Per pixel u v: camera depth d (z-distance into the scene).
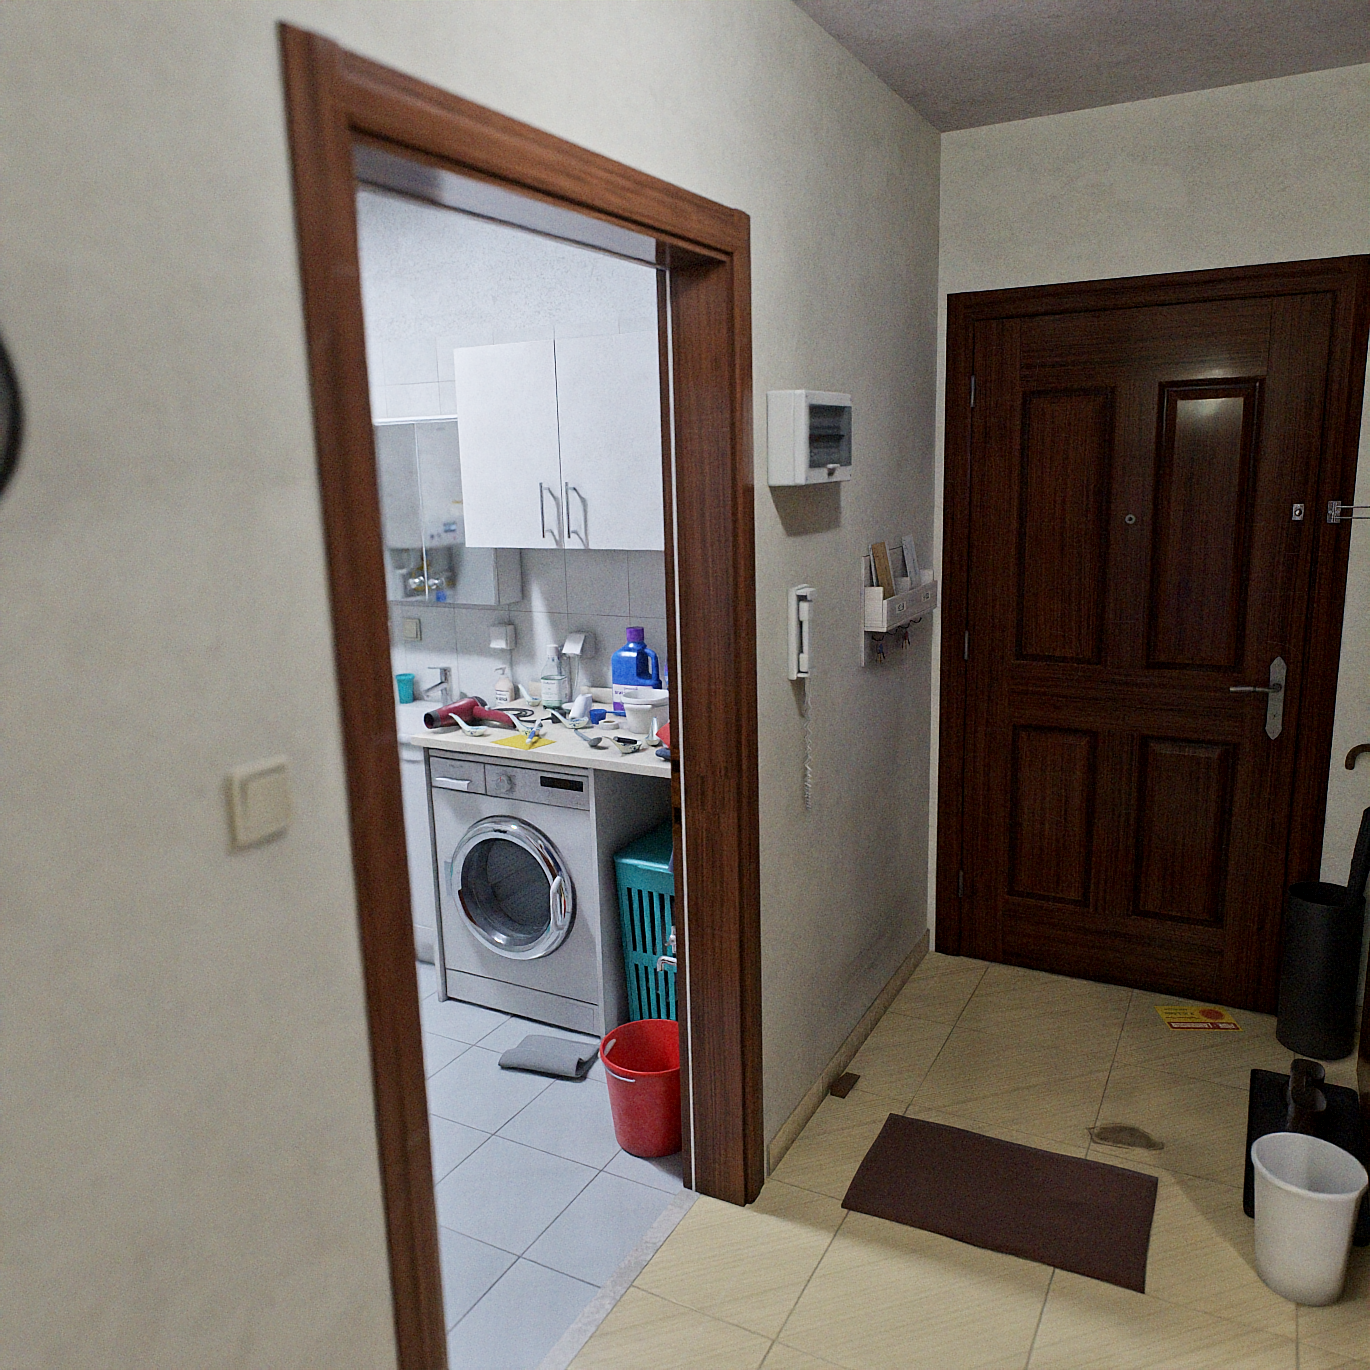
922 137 3.188
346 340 1.289
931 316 3.388
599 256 3.480
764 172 2.279
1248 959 3.347
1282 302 2.994
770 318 2.355
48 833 1.027
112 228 1.041
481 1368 2.130
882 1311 2.243
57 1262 1.065
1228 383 3.098
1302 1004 3.108
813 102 2.477
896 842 3.447
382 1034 1.432
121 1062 1.111
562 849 3.246
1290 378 3.018
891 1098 2.983
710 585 2.305
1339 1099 2.912
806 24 2.414
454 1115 2.959
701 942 2.483
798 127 2.414
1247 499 3.131
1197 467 3.167
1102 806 3.469
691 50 1.979
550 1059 3.124
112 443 1.056
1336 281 2.930
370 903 1.396
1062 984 3.586
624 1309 2.268
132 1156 1.129
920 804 3.660
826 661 2.794
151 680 1.111
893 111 2.952
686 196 1.982
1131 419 3.225
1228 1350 2.123
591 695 3.535
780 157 2.343
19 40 0.955
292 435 1.246
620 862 3.176
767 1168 2.671
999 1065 3.125
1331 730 3.136
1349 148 2.876
